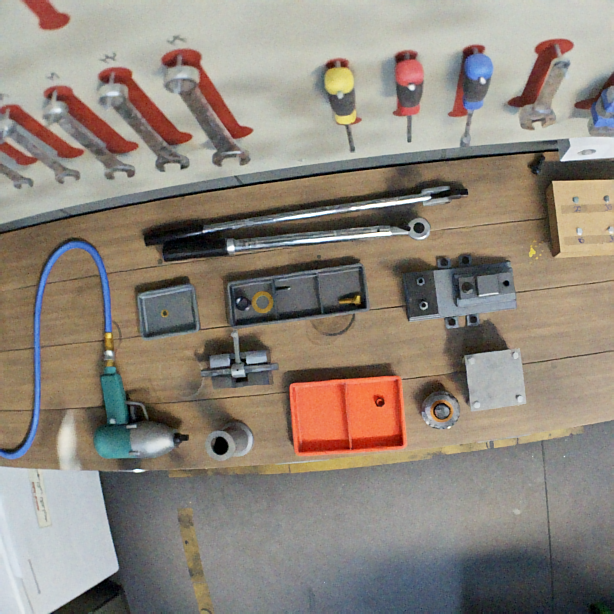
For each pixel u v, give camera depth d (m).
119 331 1.218
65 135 0.757
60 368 1.211
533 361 1.202
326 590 1.996
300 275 1.215
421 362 1.204
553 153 1.247
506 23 0.649
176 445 1.154
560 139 1.154
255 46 0.640
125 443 1.123
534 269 1.221
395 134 0.970
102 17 0.508
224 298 1.223
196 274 1.229
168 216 1.243
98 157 0.773
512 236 1.229
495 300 1.183
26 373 1.210
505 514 2.019
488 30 0.663
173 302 1.219
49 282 1.232
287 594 1.995
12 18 0.446
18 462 1.187
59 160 0.837
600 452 2.037
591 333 1.206
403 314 1.215
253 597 1.993
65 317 1.223
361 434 1.187
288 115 0.844
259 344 1.212
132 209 1.246
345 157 1.050
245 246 1.201
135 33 0.557
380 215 1.236
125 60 0.606
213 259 1.231
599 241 1.163
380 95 0.818
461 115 0.919
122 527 2.023
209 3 0.536
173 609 1.986
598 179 1.240
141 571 2.004
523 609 1.977
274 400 1.200
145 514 2.029
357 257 1.228
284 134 0.911
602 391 1.193
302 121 0.872
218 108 0.783
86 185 0.971
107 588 1.959
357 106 0.845
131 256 1.235
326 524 2.023
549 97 0.791
